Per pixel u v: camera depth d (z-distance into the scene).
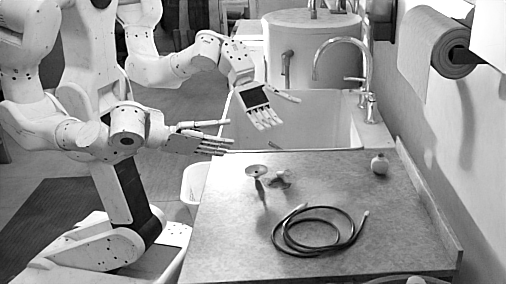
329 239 1.101
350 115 1.806
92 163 1.543
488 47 0.677
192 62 1.376
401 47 1.196
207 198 1.250
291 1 3.388
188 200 2.517
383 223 1.163
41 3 1.118
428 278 0.911
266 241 1.090
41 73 3.997
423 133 1.505
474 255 1.130
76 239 1.885
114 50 1.453
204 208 1.207
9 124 1.205
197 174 2.751
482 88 1.048
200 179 2.768
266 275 0.987
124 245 1.622
